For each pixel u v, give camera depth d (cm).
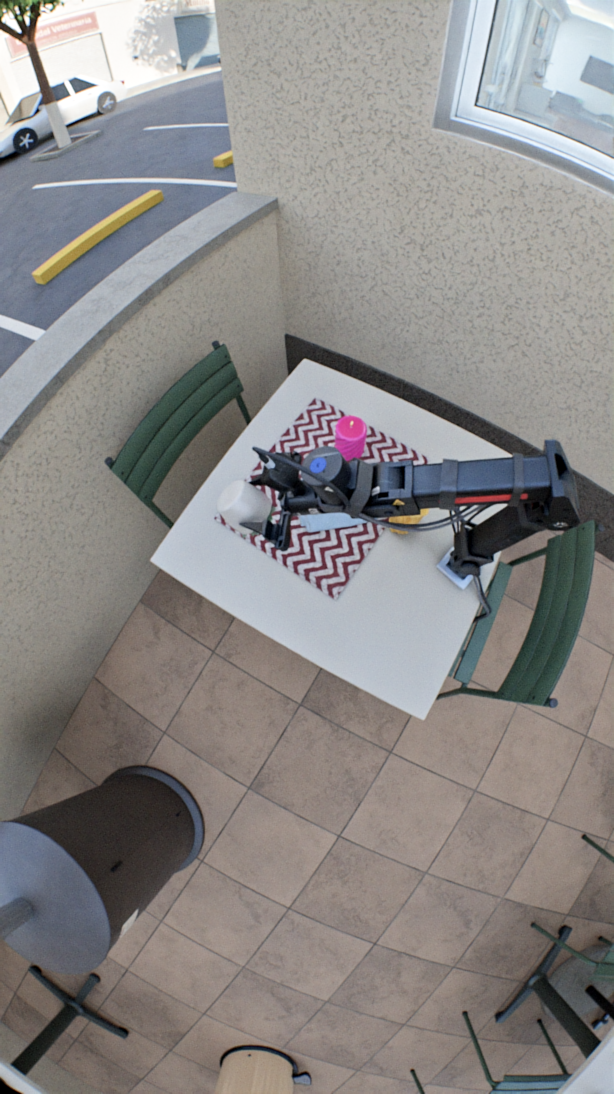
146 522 138.5
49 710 124.0
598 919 103.9
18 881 53.7
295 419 100.6
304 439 97.9
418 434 99.3
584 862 116.5
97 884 60.0
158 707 143.8
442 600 84.6
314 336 152.8
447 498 51.5
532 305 92.8
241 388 116.4
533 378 114.8
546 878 115.6
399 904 115.4
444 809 130.2
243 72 60.4
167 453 104.4
